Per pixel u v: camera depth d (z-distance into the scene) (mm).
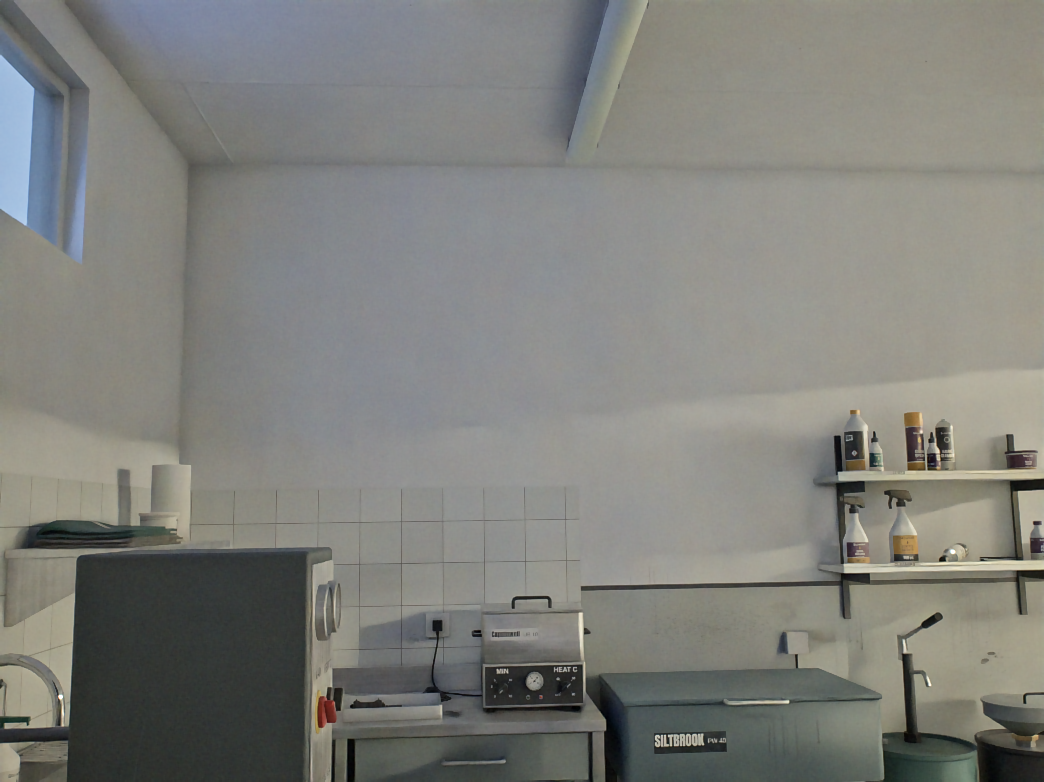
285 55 2796
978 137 3482
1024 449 3698
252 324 3558
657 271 3690
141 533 2291
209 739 1301
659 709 2890
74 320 2546
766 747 2897
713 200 3742
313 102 3111
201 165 3622
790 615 3555
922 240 3779
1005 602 3616
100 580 1317
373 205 3647
